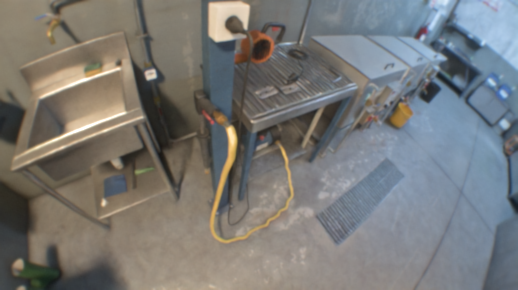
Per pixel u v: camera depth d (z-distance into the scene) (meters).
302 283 1.128
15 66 0.577
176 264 1.106
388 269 1.205
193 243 1.213
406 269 1.202
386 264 1.231
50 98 0.738
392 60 1.478
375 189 1.687
